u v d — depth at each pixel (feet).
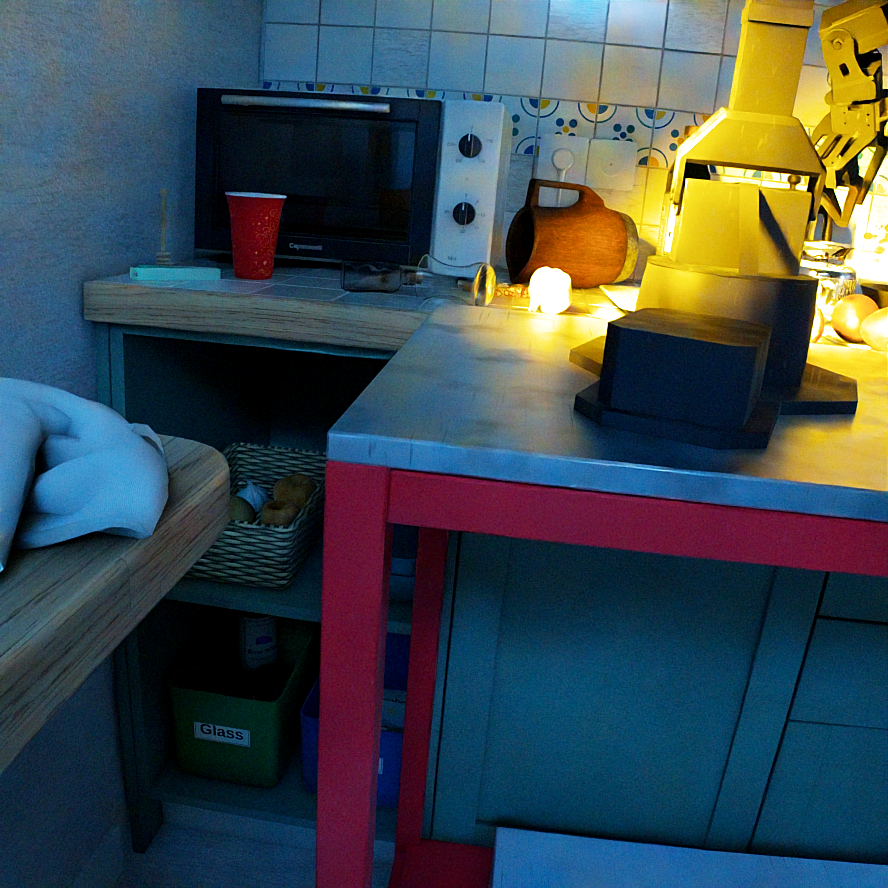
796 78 1.675
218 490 1.086
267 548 3.526
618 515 1.291
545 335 2.314
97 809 3.639
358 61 4.557
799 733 3.334
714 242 1.833
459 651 3.400
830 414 1.694
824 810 3.466
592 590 3.276
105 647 0.805
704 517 1.277
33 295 2.786
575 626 3.332
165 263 3.449
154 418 3.548
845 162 2.456
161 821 4.191
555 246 3.840
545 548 3.246
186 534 0.991
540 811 3.633
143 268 3.188
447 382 1.671
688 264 1.817
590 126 4.517
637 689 3.387
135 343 3.287
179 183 3.837
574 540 1.311
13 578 0.769
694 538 1.289
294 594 3.590
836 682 3.245
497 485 1.298
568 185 3.893
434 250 3.734
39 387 1.042
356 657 1.413
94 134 3.031
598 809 3.594
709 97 4.393
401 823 3.316
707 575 3.200
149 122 3.453
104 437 0.994
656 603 3.260
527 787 3.601
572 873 2.854
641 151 4.523
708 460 1.309
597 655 3.360
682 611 3.258
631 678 3.374
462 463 1.287
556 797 3.600
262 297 2.979
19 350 2.744
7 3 2.402
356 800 1.509
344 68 4.577
